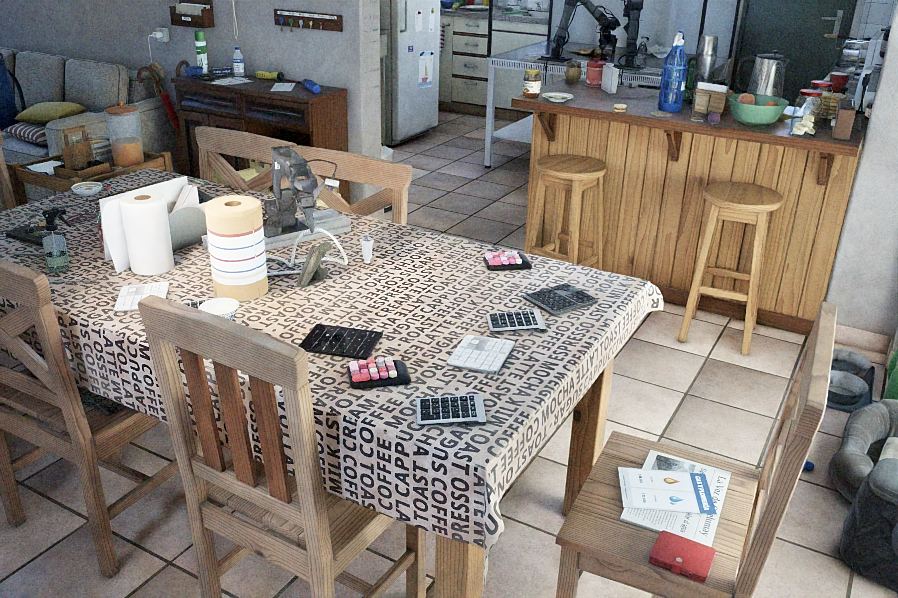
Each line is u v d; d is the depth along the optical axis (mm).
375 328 1927
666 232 3792
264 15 4495
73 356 1999
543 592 2217
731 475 1975
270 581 2230
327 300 2059
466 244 2424
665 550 1706
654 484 1923
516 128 6034
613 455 2039
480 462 1463
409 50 6084
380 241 2434
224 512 1845
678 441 2877
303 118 4208
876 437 2822
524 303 2069
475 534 1544
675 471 1970
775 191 3364
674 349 3486
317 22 4317
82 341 1954
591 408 2301
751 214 3259
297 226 2376
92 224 2510
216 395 1764
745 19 6479
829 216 3405
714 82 3683
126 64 5187
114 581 2214
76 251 2312
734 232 3632
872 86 3157
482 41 7063
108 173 3071
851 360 3376
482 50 7094
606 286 2176
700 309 3835
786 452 1465
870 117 3194
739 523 1819
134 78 4915
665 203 3743
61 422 2111
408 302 2059
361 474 1618
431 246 2407
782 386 3228
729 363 3391
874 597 2222
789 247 3535
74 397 1973
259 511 1818
